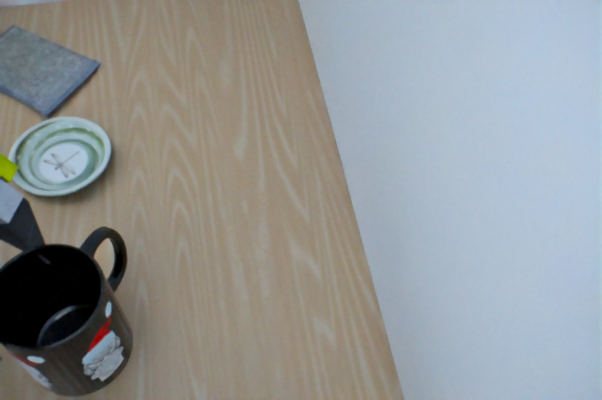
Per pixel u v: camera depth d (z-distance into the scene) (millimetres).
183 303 577
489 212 299
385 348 557
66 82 708
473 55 292
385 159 481
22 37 741
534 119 244
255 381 539
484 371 336
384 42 438
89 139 665
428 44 350
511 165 269
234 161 666
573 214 226
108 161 638
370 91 497
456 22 307
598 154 205
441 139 351
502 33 260
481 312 328
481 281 322
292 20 786
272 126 693
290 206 636
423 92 370
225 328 565
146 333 561
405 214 447
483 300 323
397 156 446
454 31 311
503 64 263
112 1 801
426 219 399
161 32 771
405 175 433
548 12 223
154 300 579
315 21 703
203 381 539
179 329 564
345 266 600
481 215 310
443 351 403
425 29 352
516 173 266
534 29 234
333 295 584
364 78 511
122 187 646
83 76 719
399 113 426
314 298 582
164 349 553
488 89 281
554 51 223
